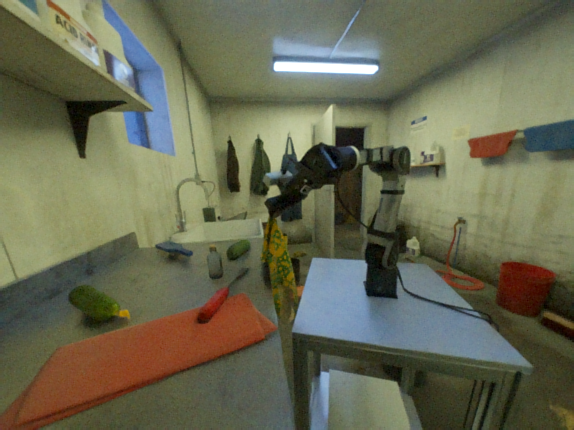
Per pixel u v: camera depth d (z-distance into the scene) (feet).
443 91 7.715
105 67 1.926
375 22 5.269
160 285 1.806
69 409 0.798
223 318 1.311
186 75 6.253
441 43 6.221
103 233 2.402
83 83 1.701
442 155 8.000
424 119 8.684
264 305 1.446
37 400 0.828
